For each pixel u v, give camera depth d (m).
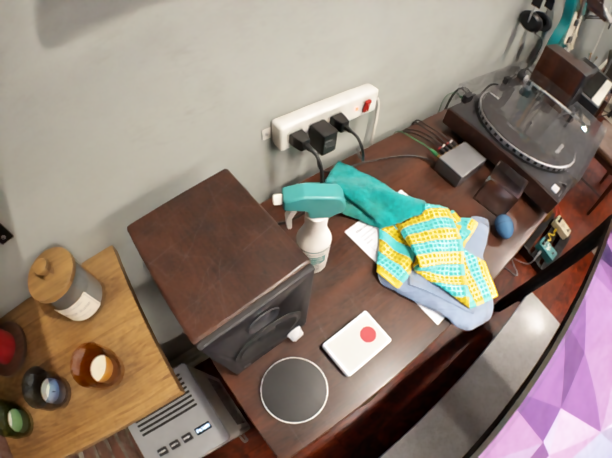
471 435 0.844
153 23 0.284
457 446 0.828
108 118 0.337
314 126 0.532
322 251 0.475
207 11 0.312
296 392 0.434
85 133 0.329
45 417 0.334
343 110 0.564
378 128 0.757
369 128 0.732
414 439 0.848
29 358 0.377
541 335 1.016
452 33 0.621
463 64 0.762
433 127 0.762
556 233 1.476
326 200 0.381
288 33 0.404
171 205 0.341
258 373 0.455
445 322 0.502
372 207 0.577
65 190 0.362
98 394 0.367
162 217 0.332
